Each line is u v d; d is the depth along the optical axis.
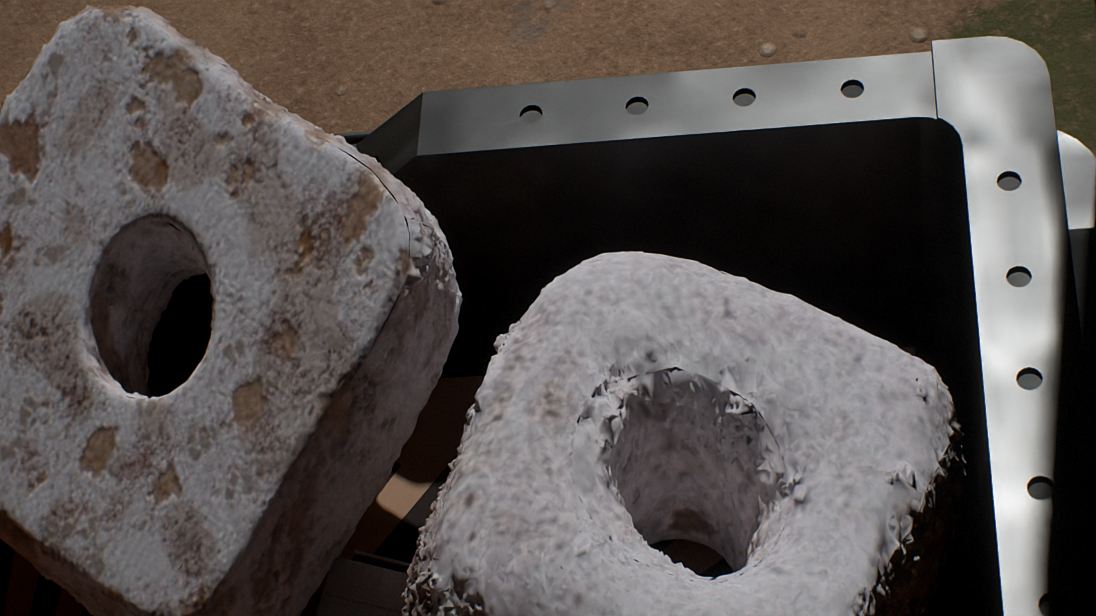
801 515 0.439
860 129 0.491
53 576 0.463
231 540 0.453
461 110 0.506
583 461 0.440
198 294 0.537
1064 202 0.469
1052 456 0.433
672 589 0.425
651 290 0.464
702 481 0.463
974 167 0.477
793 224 0.506
